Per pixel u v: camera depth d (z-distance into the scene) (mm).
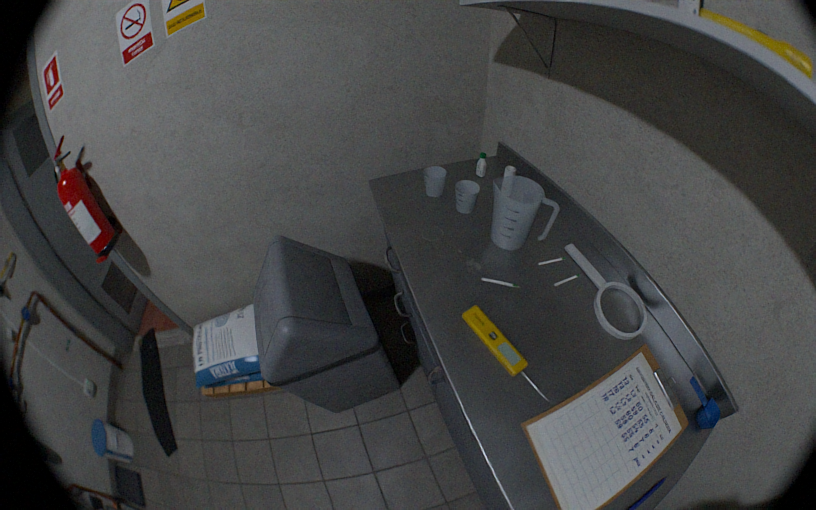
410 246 602
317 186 897
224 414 890
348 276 798
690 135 277
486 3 410
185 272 860
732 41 66
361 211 1049
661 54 263
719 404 205
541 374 377
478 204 713
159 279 805
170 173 595
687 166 304
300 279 617
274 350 499
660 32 191
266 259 668
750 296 190
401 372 1179
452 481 777
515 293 502
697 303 317
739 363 191
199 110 534
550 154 681
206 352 852
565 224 650
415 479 788
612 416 292
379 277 1375
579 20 383
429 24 640
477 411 341
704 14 89
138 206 578
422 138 925
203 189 699
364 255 1224
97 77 214
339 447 882
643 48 293
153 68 356
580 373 367
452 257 576
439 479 787
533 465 264
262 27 470
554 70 546
